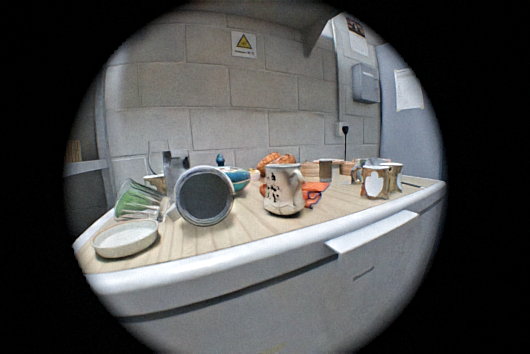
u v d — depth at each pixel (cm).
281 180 30.1
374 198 37.1
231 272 20.6
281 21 80.1
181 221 32.3
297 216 31.7
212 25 70.8
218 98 78.1
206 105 76.6
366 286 35.1
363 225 29.4
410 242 41.2
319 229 26.6
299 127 97.4
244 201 43.1
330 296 30.1
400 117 109.6
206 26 69.8
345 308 33.3
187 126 75.0
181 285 18.4
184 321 19.7
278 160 66.6
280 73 87.8
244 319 23.2
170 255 21.1
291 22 80.8
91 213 64.7
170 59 67.2
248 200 43.8
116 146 65.2
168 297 18.0
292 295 26.0
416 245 44.0
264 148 91.4
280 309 25.6
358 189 48.1
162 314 19.0
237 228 28.1
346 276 30.9
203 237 25.6
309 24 81.9
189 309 20.1
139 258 20.3
